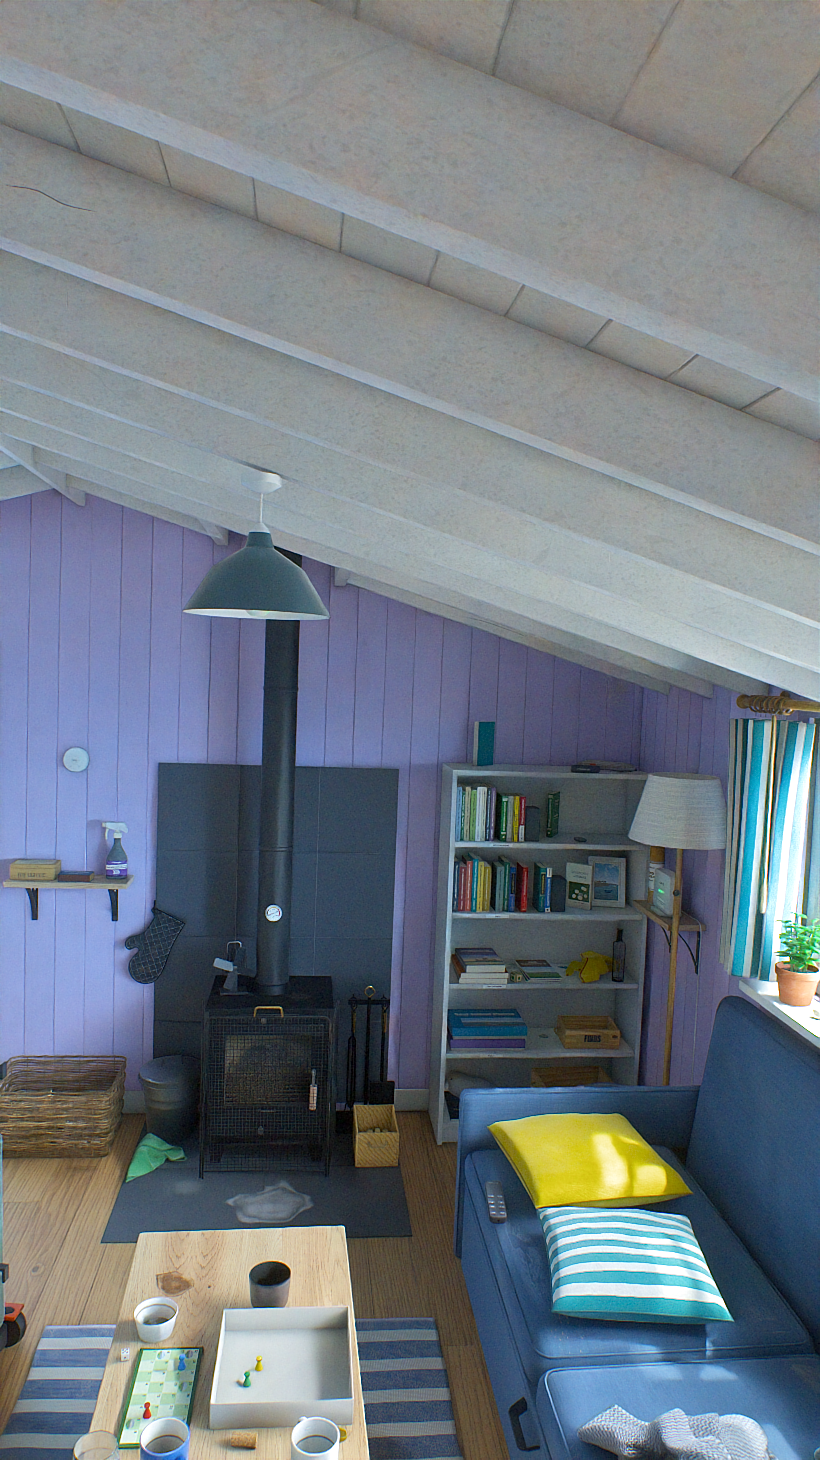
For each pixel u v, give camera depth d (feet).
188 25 2.235
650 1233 7.137
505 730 12.825
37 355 5.972
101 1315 8.608
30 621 12.053
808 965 8.339
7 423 8.464
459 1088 12.364
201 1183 10.907
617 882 12.624
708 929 10.642
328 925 12.625
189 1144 11.797
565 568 6.435
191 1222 10.121
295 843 12.505
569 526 5.086
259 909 11.684
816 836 8.615
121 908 12.413
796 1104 7.522
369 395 4.924
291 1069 11.335
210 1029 11.228
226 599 5.862
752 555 5.209
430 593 10.306
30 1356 8.038
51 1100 12.441
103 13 2.212
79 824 12.284
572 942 13.032
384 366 3.630
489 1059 13.009
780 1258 7.406
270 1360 6.108
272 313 3.571
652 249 2.392
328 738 12.568
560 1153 8.241
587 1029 12.349
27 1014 12.364
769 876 8.417
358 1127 12.152
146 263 3.508
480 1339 8.167
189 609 6.000
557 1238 7.128
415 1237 10.049
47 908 12.307
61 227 3.467
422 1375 7.997
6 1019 12.339
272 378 4.864
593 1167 8.051
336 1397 5.811
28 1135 11.411
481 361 3.669
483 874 12.043
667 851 11.936
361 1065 12.799
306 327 3.588
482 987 12.029
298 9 2.260
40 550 12.012
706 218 2.402
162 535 12.166
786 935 8.167
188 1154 11.551
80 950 12.388
